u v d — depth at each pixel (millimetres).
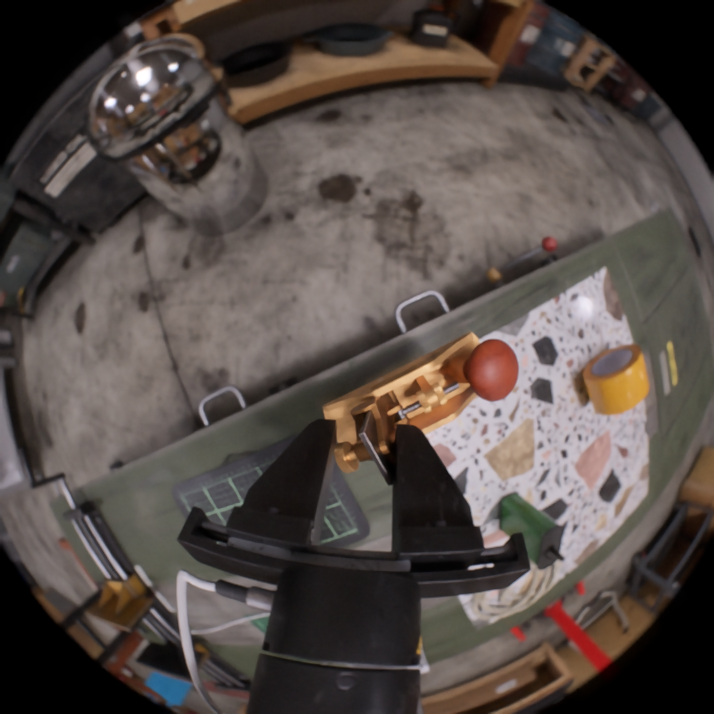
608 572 886
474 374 171
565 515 364
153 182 535
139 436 902
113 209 823
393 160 955
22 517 831
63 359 908
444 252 941
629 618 548
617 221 967
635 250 389
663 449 372
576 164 976
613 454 369
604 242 387
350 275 933
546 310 377
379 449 155
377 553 101
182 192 619
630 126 1041
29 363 901
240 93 742
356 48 693
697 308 391
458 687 805
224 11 399
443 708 642
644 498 367
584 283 381
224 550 91
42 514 854
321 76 748
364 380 372
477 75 865
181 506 358
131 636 609
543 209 956
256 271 931
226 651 344
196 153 514
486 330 377
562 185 966
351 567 91
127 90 223
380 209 944
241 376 917
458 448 368
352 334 926
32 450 878
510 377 169
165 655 246
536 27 428
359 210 943
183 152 482
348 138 958
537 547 249
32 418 888
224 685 292
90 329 916
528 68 864
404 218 944
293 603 68
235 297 927
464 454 368
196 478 361
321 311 928
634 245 390
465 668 856
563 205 960
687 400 378
